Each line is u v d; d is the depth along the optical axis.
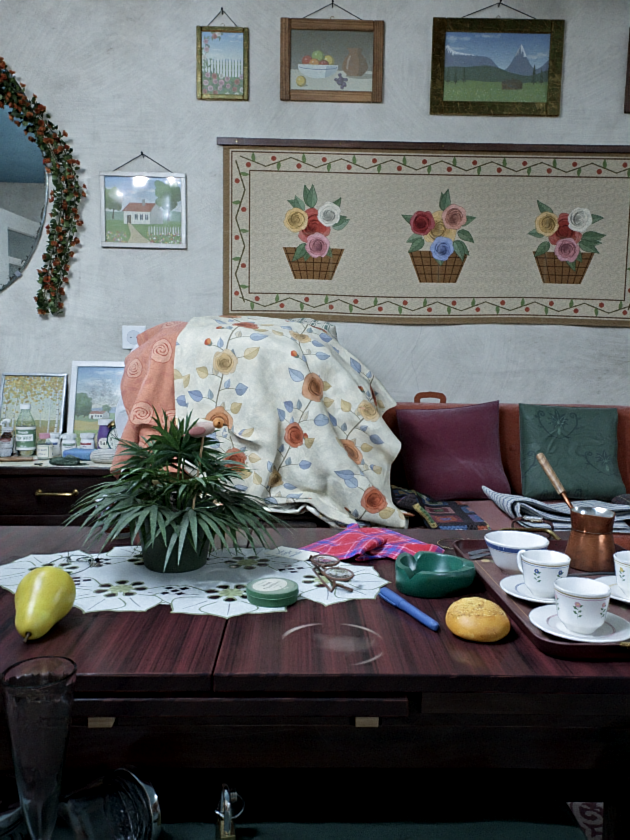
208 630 0.822
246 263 2.550
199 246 2.553
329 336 2.050
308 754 0.763
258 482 1.896
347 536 1.223
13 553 1.122
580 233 2.575
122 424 2.061
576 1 2.507
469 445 2.385
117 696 0.718
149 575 1.017
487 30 2.492
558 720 0.766
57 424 2.537
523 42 2.507
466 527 1.973
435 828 0.753
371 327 2.597
